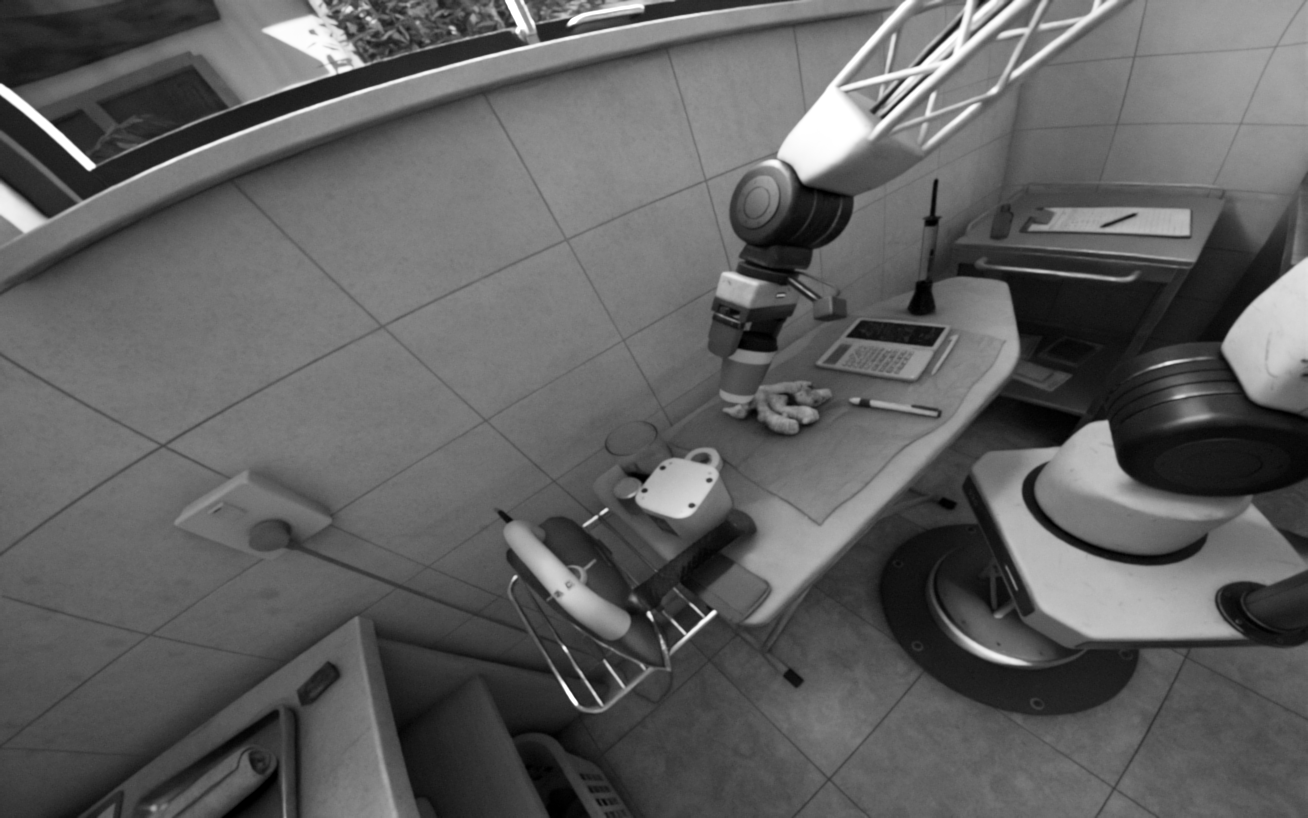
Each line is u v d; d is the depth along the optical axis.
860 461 0.526
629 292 0.576
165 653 0.417
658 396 0.719
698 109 0.492
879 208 0.836
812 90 0.578
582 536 0.536
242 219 0.303
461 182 0.387
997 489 0.592
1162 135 0.824
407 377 0.453
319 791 0.350
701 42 0.446
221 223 0.295
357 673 0.447
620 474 0.640
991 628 0.844
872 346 0.695
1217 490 0.353
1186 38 0.654
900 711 0.887
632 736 1.001
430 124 0.346
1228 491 0.347
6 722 0.326
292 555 0.466
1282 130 0.658
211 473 0.376
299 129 0.274
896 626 0.994
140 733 0.430
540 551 0.428
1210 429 0.310
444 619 0.671
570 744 1.023
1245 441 0.301
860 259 0.888
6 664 0.312
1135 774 0.676
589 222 0.489
